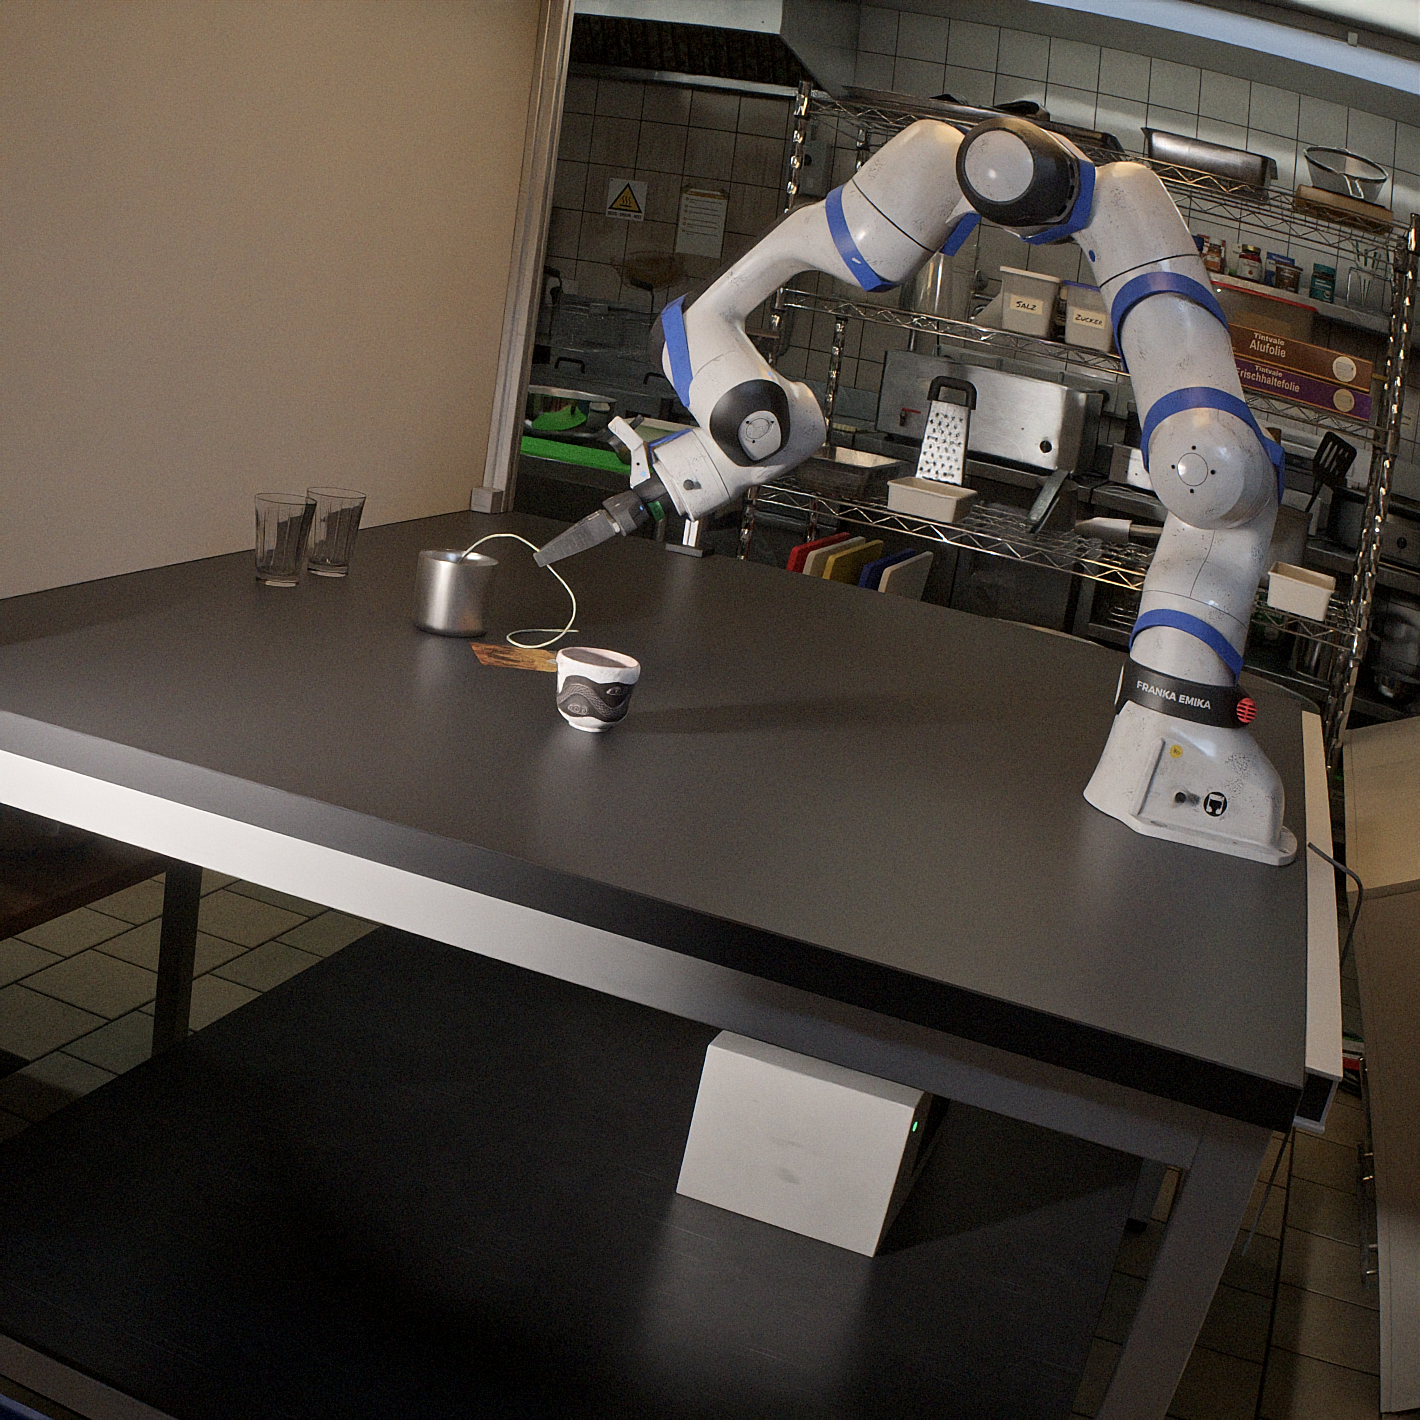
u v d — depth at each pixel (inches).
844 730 68.16
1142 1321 43.97
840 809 57.96
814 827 55.74
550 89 101.06
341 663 68.62
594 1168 82.62
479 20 93.98
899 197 62.01
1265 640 179.33
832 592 98.05
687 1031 98.31
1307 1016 45.01
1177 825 59.99
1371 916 76.59
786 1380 67.44
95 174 70.12
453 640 74.53
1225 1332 88.63
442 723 62.14
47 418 72.20
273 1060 89.73
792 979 46.63
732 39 194.42
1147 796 60.25
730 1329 70.67
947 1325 71.86
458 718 62.99
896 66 191.58
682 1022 99.40
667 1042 96.68
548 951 50.54
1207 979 46.65
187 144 74.81
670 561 100.44
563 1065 92.71
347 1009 96.41
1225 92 171.47
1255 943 50.03
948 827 57.53
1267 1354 86.56
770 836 54.33
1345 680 107.34
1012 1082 44.54
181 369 79.39
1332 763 109.03
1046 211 57.53
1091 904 51.72
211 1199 76.49
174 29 71.48
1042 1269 76.69
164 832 56.23
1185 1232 42.85
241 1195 77.09
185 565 83.33
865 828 56.29
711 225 208.97
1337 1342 87.45
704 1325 70.82
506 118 99.97
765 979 47.44
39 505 73.37
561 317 201.50
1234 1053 41.78
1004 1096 44.73
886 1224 77.52
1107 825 60.25
